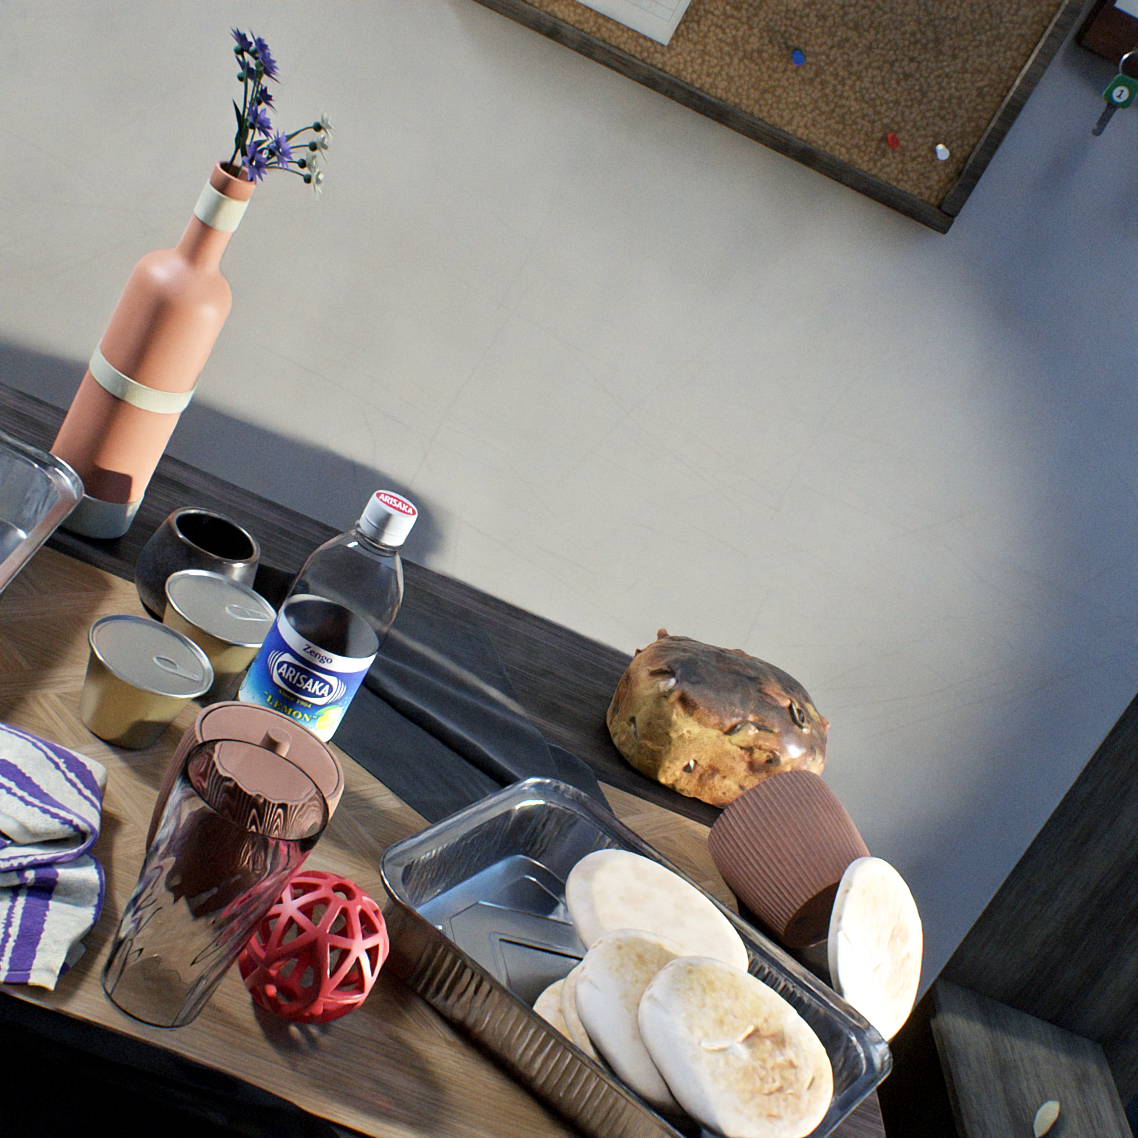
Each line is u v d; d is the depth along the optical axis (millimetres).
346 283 1973
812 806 1767
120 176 1929
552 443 2041
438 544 2082
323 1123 1218
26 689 1590
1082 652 2142
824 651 2137
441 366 2008
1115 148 1933
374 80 1898
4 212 1941
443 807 1712
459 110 1910
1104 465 2060
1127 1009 2404
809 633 2128
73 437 1771
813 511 2074
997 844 2232
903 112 1906
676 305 1987
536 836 1700
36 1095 1150
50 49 1882
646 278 1976
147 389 1741
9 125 1909
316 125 1678
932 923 2271
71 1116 1160
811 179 1941
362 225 1951
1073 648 2140
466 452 2043
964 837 2228
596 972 1505
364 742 1735
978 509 2076
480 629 1979
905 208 1936
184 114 1907
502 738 1831
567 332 1996
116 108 1904
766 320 1994
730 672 1913
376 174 1932
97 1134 1169
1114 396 2031
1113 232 1965
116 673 1546
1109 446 2052
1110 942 2366
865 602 2115
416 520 2071
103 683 1561
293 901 1393
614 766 1893
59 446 1784
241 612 1692
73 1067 1141
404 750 1753
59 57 1885
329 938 1383
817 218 1955
